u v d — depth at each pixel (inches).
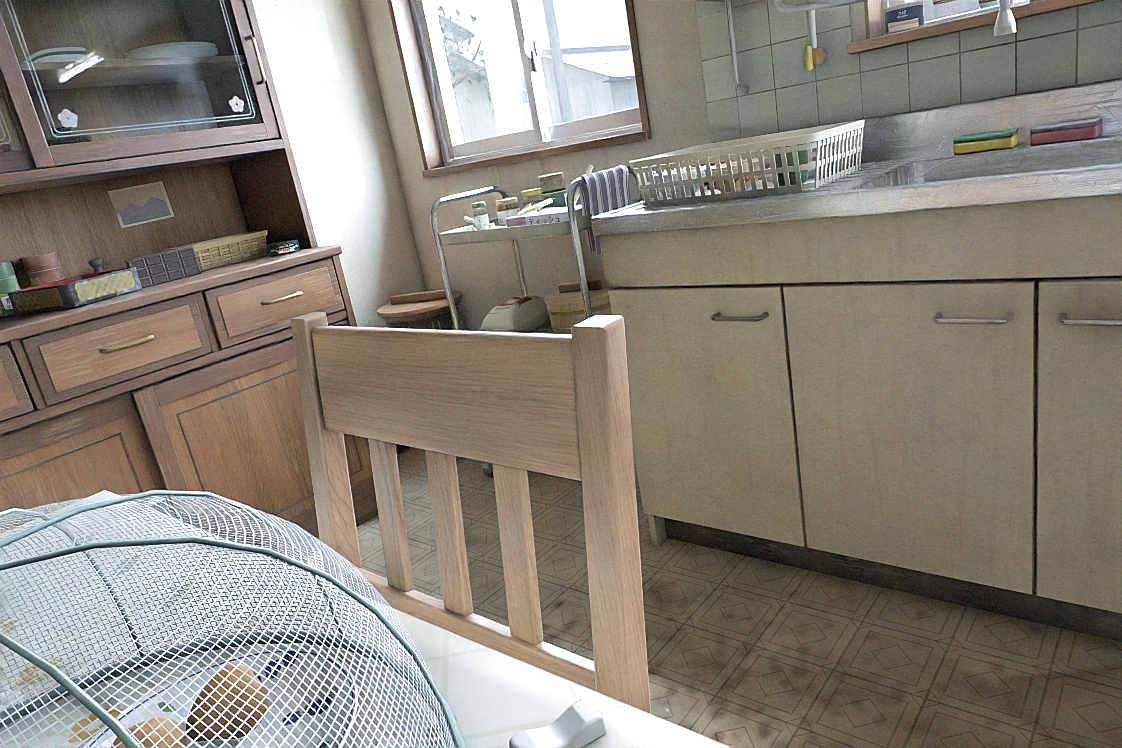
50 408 62.83
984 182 43.88
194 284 70.52
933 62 62.30
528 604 23.96
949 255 47.00
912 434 52.16
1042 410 46.53
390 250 108.13
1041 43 57.45
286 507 79.95
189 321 70.72
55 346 62.57
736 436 61.36
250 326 75.27
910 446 52.53
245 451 76.22
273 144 80.07
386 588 29.08
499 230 78.93
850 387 53.85
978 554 52.04
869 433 54.10
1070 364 44.74
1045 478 47.72
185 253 76.19
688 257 58.73
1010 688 48.22
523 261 99.00
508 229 78.11
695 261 58.45
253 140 78.55
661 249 60.03
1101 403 44.43
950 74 61.83
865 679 51.13
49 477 64.04
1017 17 56.89
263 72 77.55
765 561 66.43
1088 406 44.90
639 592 21.43
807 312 54.01
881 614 57.11
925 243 47.64
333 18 99.22
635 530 21.09
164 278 74.75
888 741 45.98
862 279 50.86
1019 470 48.54
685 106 77.57
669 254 59.72
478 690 15.31
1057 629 52.43
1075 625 51.79
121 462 68.27
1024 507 49.10
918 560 54.98
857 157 61.01
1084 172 40.78
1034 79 58.46
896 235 48.57
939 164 61.10
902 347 50.61
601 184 75.15
